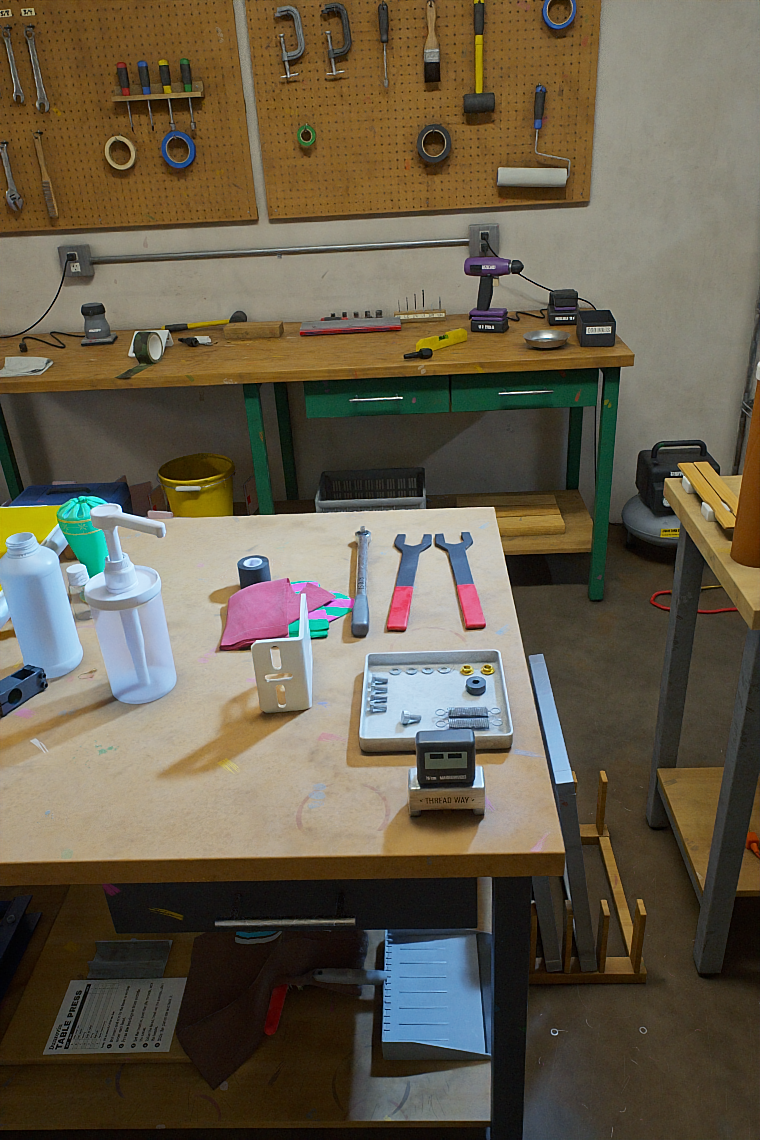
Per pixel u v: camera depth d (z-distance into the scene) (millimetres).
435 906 1070
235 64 2890
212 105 2949
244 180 3056
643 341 3308
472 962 1600
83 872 1001
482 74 2846
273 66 2889
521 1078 1229
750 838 1799
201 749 1157
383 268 3207
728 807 1558
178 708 1240
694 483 1678
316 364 2732
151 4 2818
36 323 3247
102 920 1715
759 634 1384
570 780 1532
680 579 1799
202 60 2887
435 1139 1528
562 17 2803
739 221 3100
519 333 2950
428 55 2826
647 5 2804
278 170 3037
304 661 1186
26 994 1580
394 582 1535
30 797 1092
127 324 3331
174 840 1014
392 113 2945
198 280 3246
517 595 3178
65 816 1059
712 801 1934
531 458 3544
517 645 1337
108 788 1099
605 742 2432
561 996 1755
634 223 3112
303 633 1178
